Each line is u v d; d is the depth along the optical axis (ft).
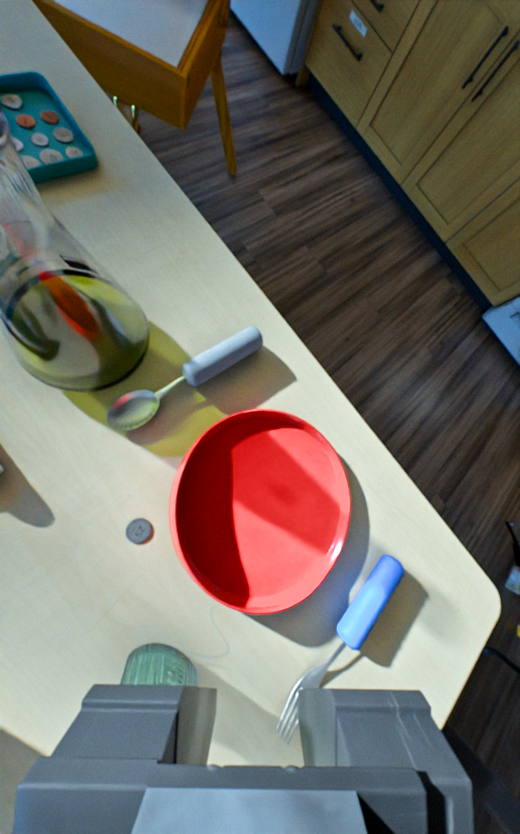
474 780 1.412
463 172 4.288
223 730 0.919
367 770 0.187
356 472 1.247
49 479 0.928
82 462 0.964
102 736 0.215
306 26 4.587
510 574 4.254
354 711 0.237
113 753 0.204
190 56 2.281
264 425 1.151
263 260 4.250
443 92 3.950
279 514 1.095
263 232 4.357
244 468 1.094
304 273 4.414
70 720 0.822
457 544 1.316
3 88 1.138
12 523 0.878
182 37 2.317
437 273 5.277
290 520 1.102
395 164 4.847
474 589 1.291
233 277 1.278
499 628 4.068
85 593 0.893
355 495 1.223
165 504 1.009
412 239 5.279
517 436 4.975
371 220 5.078
